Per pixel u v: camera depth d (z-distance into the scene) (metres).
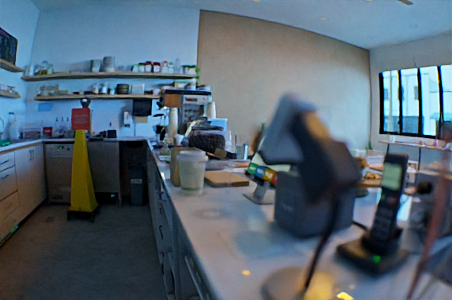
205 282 0.357
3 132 2.545
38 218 2.477
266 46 4.409
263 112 4.504
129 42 3.719
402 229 0.332
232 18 4.174
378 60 4.962
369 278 0.303
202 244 0.448
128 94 3.534
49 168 2.976
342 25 4.094
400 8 2.811
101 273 1.683
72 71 3.352
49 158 2.967
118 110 3.778
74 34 3.412
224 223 0.557
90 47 3.532
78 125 2.723
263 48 4.396
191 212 0.621
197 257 0.406
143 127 3.921
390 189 0.348
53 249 1.873
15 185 2.030
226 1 3.665
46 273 1.476
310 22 4.227
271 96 4.523
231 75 4.271
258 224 0.553
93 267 1.744
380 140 5.094
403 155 0.331
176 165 0.862
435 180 0.402
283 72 4.553
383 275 0.302
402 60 4.215
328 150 0.248
